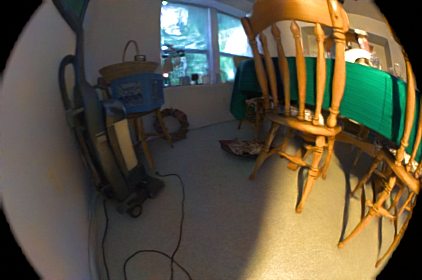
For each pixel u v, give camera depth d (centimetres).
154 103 92.8
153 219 57.7
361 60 34.2
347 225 33.3
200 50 175.9
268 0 27.8
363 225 18.6
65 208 27.9
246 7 156.0
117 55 103.4
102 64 97.6
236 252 41.4
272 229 48.9
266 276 28.6
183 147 135.0
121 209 49.1
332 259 22.4
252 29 47.4
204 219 58.9
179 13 134.0
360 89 23.8
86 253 25.1
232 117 220.0
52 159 28.8
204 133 169.5
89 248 28.9
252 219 56.4
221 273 33.1
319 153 46.8
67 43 32.9
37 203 12.2
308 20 23.2
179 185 83.1
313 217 48.1
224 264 36.8
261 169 94.2
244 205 65.5
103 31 80.4
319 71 32.0
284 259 33.4
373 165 31.3
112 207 60.9
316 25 22.5
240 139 147.3
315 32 24.4
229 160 108.8
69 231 23.2
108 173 47.7
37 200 12.7
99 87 45.3
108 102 46.9
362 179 39.4
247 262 36.3
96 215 52.4
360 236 21.9
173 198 72.4
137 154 123.8
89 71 87.3
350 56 39.9
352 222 32.8
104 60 97.1
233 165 101.8
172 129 171.7
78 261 16.9
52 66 25.0
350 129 150.1
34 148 17.3
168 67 147.0
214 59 189.1
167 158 115.6
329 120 38.0
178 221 57.7
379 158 26.9
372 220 23.2
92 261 24.5
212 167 100.9
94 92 38.0
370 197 37.9
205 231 52.4
